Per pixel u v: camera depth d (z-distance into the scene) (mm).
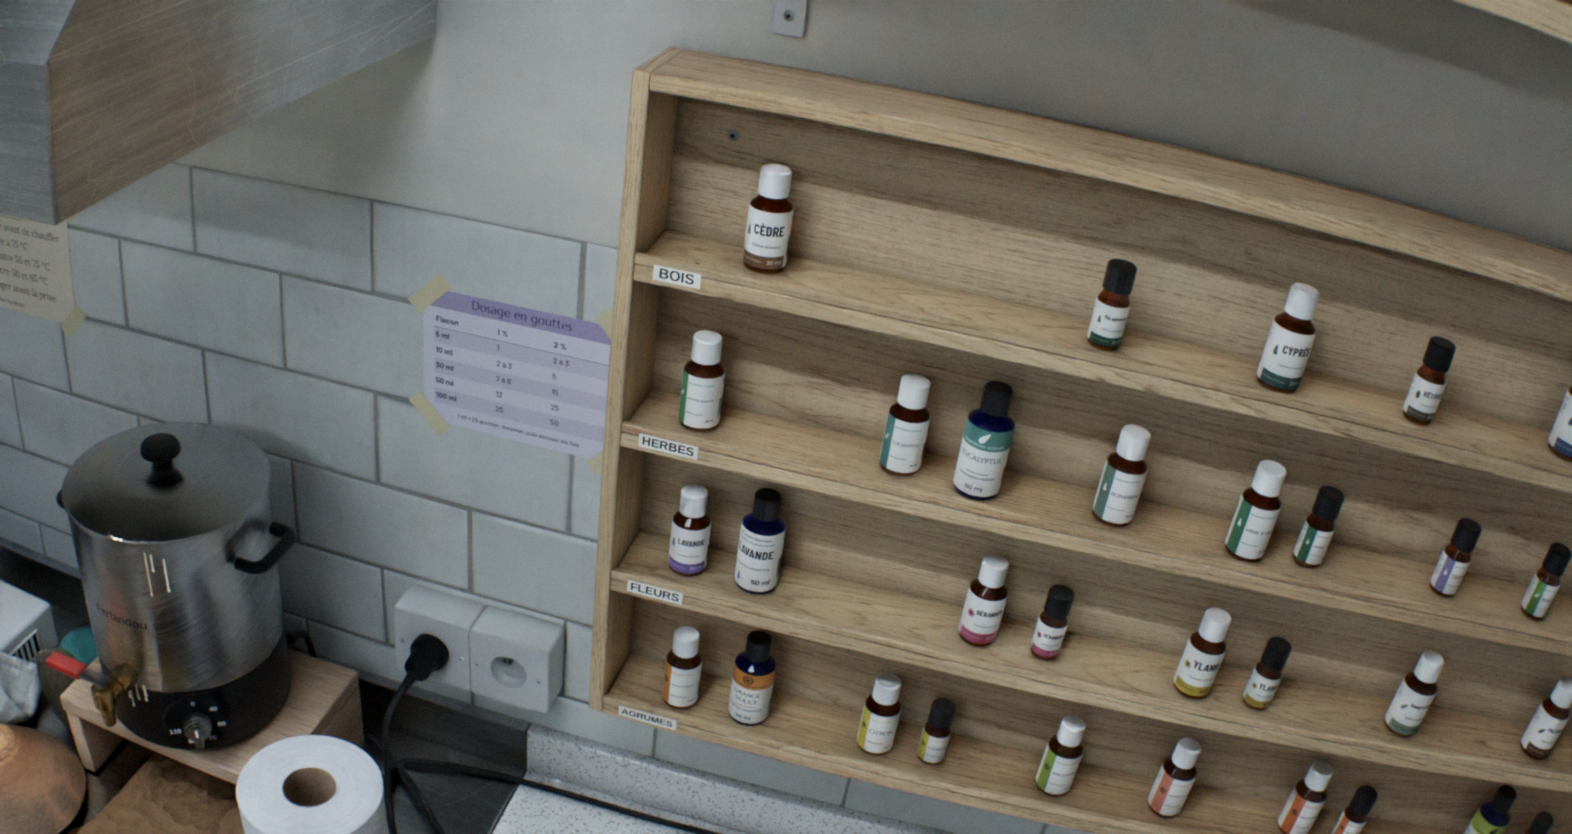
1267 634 1070
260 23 762
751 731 1165
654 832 1294
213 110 737
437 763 1322
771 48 958
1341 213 832
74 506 1030
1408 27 834
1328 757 1113
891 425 1011
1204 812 1127
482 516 1219
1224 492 1021
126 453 1095
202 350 1217
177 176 1131
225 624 1090
